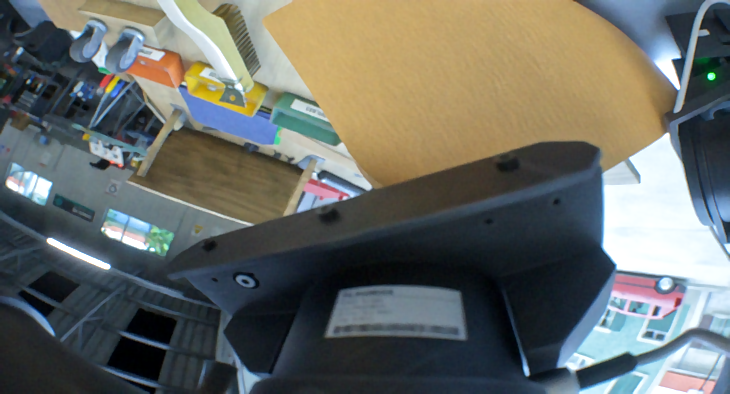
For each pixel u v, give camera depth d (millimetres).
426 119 144
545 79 129
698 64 83
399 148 147
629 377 5251
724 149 64
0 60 2073
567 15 121
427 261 64
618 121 122
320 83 152
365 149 147
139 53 302
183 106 612
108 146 2039
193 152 785
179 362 3244
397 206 55
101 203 4977
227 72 272
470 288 57
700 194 81
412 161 147
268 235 66
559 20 122
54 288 3039
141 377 2434
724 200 68
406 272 60
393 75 145
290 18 154
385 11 140
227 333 79
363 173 144
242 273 74
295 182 924
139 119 3838
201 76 346
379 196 63
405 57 142
